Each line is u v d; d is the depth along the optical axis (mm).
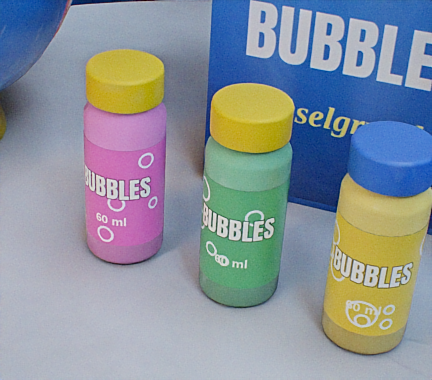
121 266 493
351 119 510
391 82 492
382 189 398
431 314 474
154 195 476
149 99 446
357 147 400
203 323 460
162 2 784
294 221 535
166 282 484
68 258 496
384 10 473
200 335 453
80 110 627
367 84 497
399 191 397
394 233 407
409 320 470
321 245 517
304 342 453
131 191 467
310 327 462
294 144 530
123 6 773
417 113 496
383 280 420
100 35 725
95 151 459
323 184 537
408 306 439
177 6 779
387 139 406
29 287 476
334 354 447
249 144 419
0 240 506
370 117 506
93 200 477
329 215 541
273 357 443
